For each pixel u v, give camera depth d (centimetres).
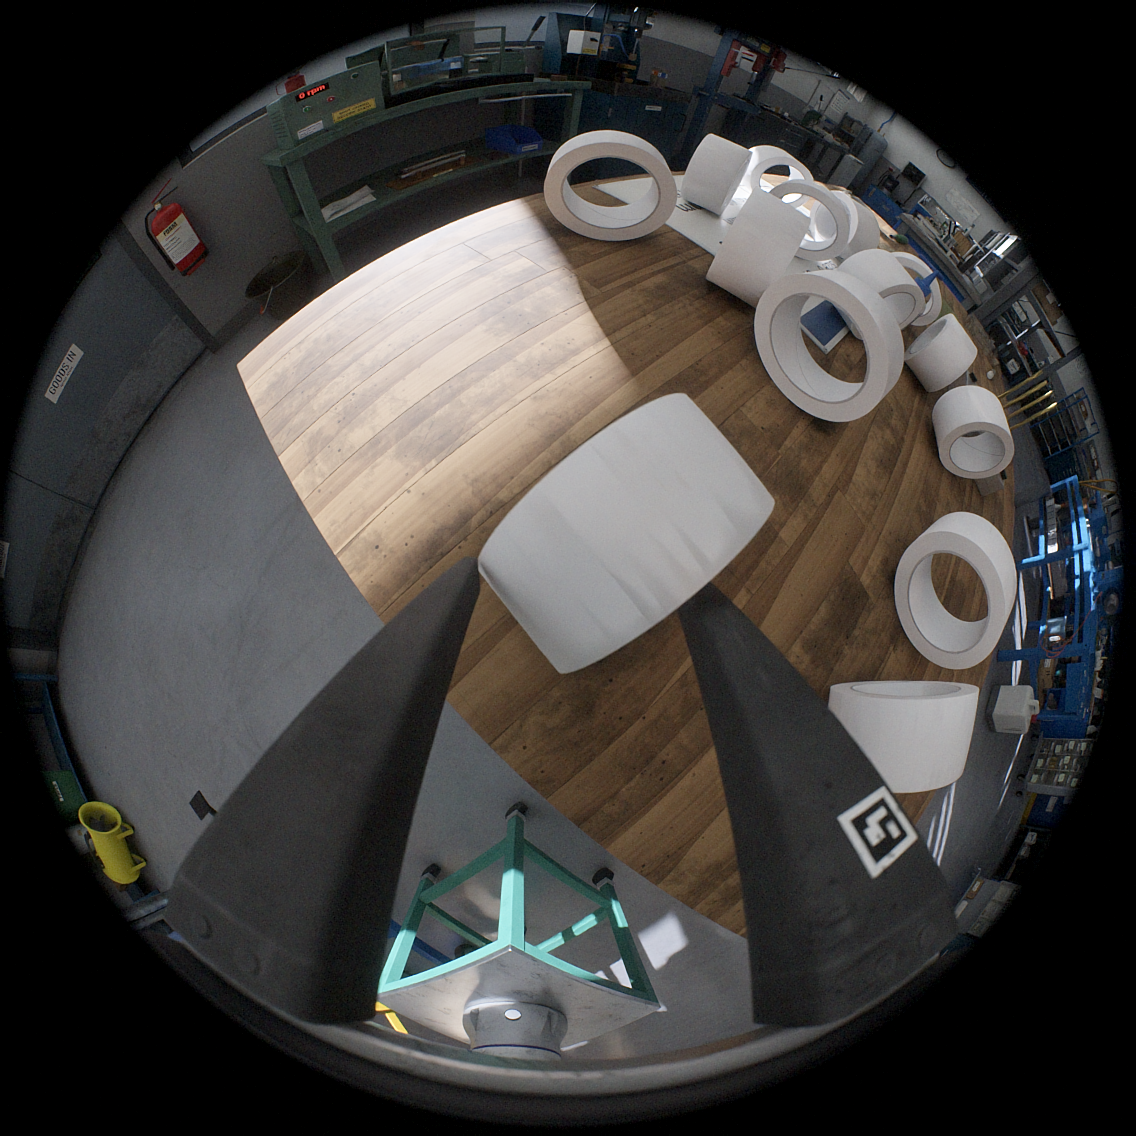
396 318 21.6
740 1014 75.1
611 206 26.1
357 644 98.5
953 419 20.2
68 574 76.1
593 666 19.2
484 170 124.5
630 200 26.4
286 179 56.9
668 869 17.5
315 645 97.0
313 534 102.0
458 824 92.4
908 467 24.1
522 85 49.1
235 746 87.1
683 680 19.4
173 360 93.2
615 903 73.8
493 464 20.4
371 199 80.1
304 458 19.5
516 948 36.5
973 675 21.9
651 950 86.9
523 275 23.1
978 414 17.0
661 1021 75.5
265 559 99.1
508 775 96.5
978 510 25.5
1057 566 93.1
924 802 19.2
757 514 10.1
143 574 90.6
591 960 84.7
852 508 22.4
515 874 58.8
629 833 17.8
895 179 141.8
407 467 20.0
